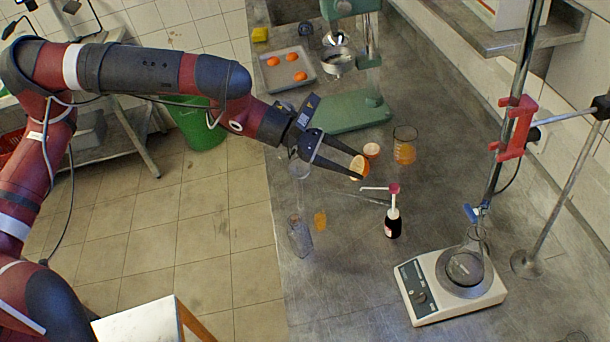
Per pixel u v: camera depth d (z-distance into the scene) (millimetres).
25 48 611
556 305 746
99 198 2558
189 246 2145
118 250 2204
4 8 2098
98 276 2090
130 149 2390
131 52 640
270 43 1779
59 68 619
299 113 757
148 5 2303
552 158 784
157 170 2551
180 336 832
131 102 2771
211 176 2524
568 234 804
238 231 2166
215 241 2142
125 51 639
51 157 731
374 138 1200
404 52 1535
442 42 1202
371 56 1150
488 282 747
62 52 620
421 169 1078
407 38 1567
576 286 764
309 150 800
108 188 2616
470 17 726
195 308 1865
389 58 1519
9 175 665
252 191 2368
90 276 2098
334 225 992
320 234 980
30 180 684
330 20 1033
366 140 1199
